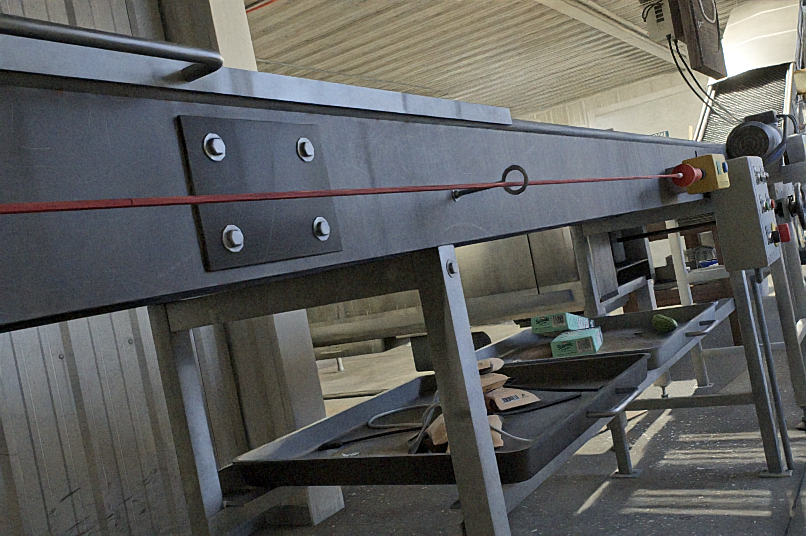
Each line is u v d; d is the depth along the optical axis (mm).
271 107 604
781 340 4032
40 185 433
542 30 6460
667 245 9702
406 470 958
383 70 6722
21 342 2047
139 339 2335
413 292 3018
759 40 4983
